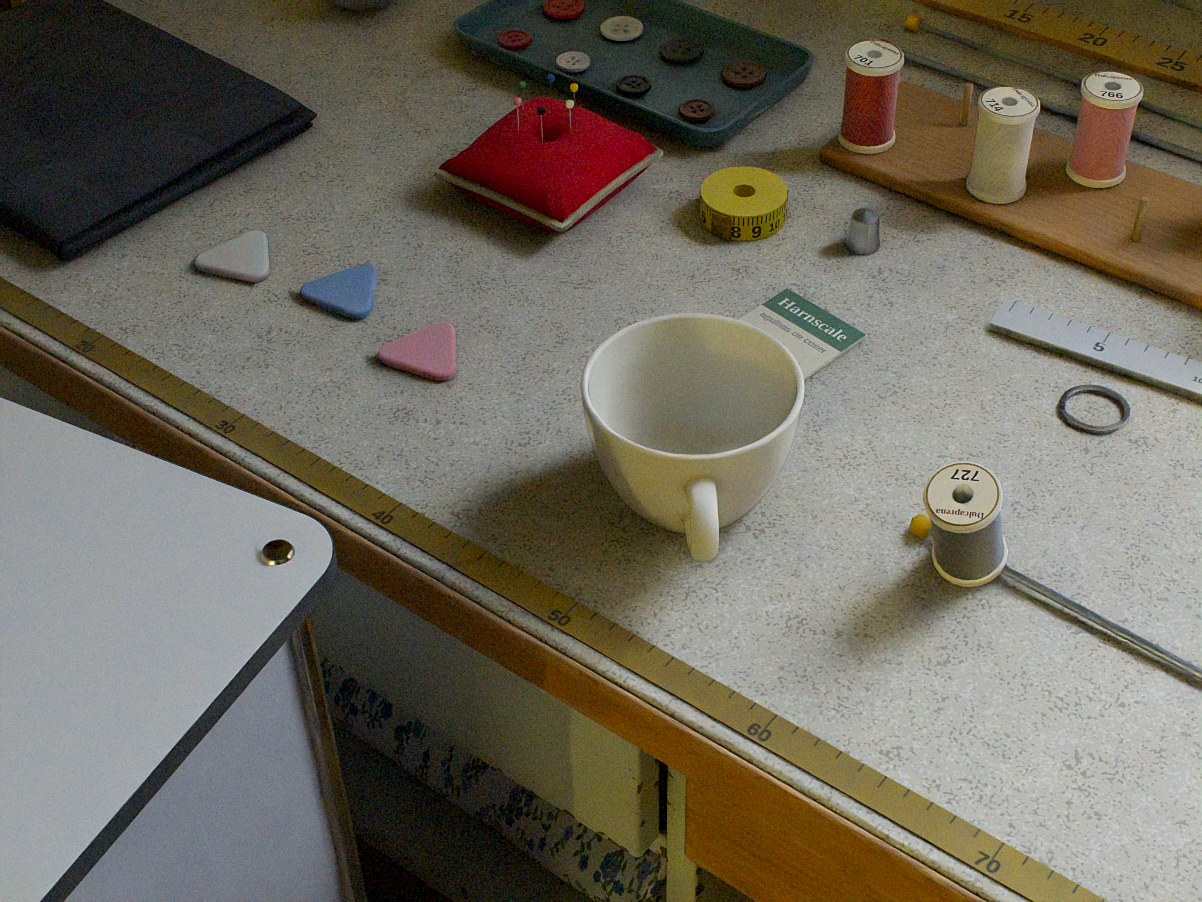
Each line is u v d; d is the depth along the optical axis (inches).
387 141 39.46
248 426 32.57
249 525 24.35
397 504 31.00
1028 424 32.22
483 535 30.44
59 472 25.21
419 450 32.04
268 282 35.78
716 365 31.26
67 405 34.87
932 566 29.70
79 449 25.55
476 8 42.30
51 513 24.60
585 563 29.91
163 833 23.51
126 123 38.78
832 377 33.29
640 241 36.54
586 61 41.22
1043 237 35.83
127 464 25.30
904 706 27.54
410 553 30.17
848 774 26.58
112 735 21.75
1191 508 30.57
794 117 39.83
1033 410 32.50
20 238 37.06
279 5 44.03
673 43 41.81
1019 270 35.57
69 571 23.79
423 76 41.44
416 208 37.56
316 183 38.31
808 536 30.27
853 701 27.64
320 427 32.55
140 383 33.52
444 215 37.35
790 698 27.71
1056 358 33.55
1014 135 35.48
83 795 21.10
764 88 40.53
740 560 29.89
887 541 30.14
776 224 36.48
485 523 30.65
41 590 23.54
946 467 28.15
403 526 30.60
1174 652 28.23
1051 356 33.60
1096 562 29.69
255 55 42.29
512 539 30.36
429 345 33.88
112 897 22.86
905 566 29.71
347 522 30.77
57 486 25.00
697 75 41.00
